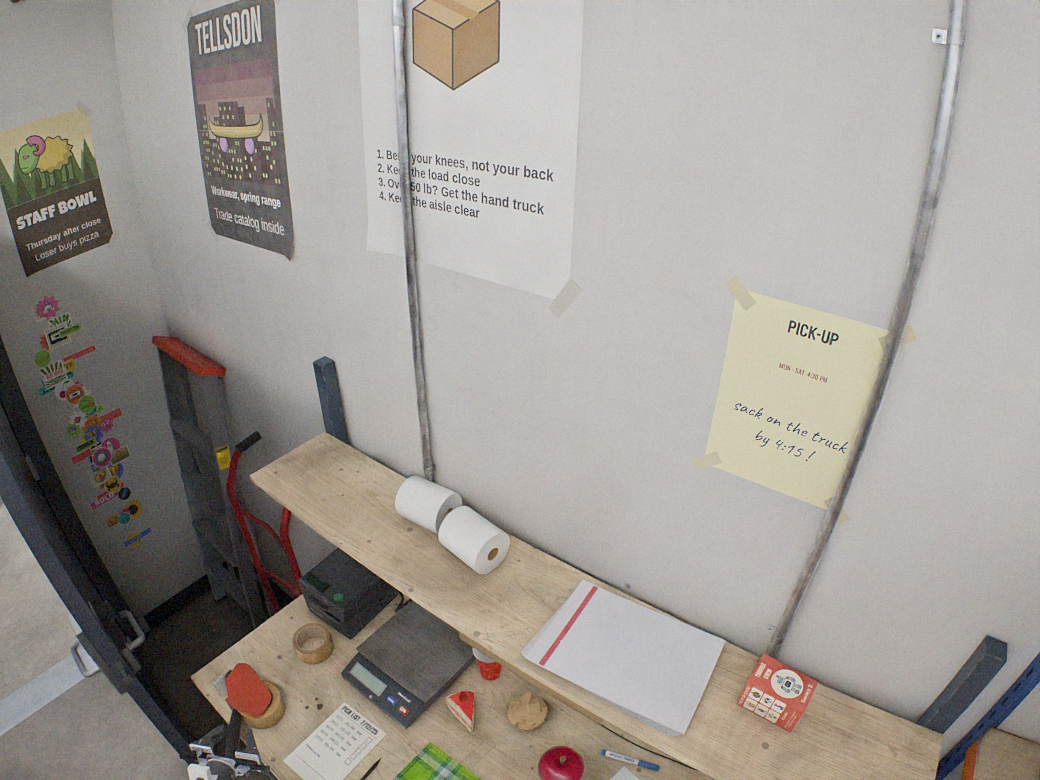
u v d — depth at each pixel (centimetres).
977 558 63.8
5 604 233.9
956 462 61.9
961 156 48.9
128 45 147.4
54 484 183.6
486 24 76.5
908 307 57.6
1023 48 39.5
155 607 237.1
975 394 57.6
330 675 133.5
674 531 95.6
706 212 70.4
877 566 74.3
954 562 66.2
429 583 103.9
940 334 58.0
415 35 84.5
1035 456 54.7
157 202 172.1
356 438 147.1
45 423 176.6
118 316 191.3
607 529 105.2
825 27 51.8
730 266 71.5
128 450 209.3
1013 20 38.8
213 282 165.4
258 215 134.0
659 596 104.2
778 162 62.1
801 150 59.9
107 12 146.3
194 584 253.5
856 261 61.3
